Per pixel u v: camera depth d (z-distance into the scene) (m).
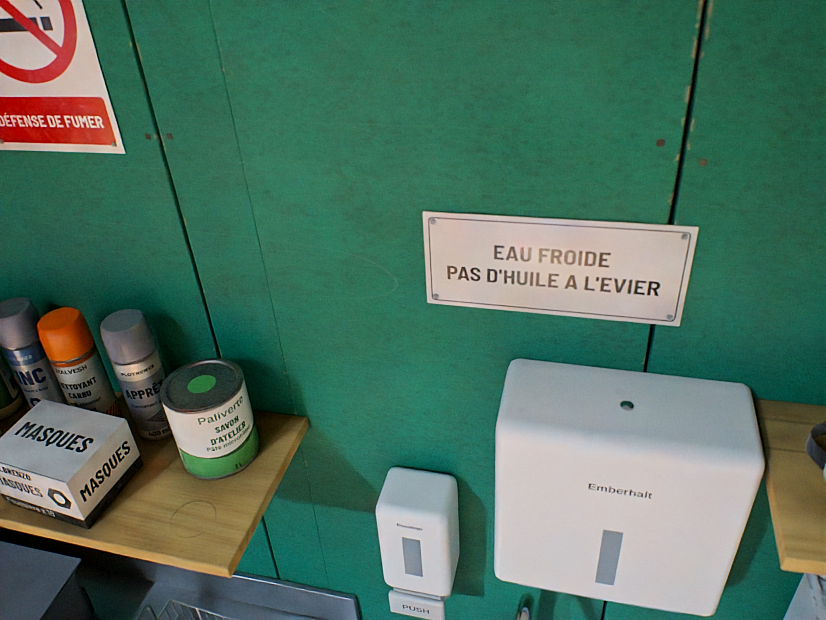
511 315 0.865
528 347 0.886
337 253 0.879
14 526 0.938
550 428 0.794
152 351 0.979
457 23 0.685
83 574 1.490
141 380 0.982
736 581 1.032
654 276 0.782
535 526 0.875
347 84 0.749
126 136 0.860
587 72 0.680
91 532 0.912
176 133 0.839
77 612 1.353
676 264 0.767
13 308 1.003
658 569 0.862
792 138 0.665
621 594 0.908
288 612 1.389
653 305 0.803
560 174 0.745
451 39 0.695
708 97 0.664
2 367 1.081
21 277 1.055
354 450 1.085
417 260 0.854
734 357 0.818
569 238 0.782
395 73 0.729
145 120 0.840
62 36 0.800
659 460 0.763
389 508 1.002
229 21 0.743
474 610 1.244
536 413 0.813
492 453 1.010
